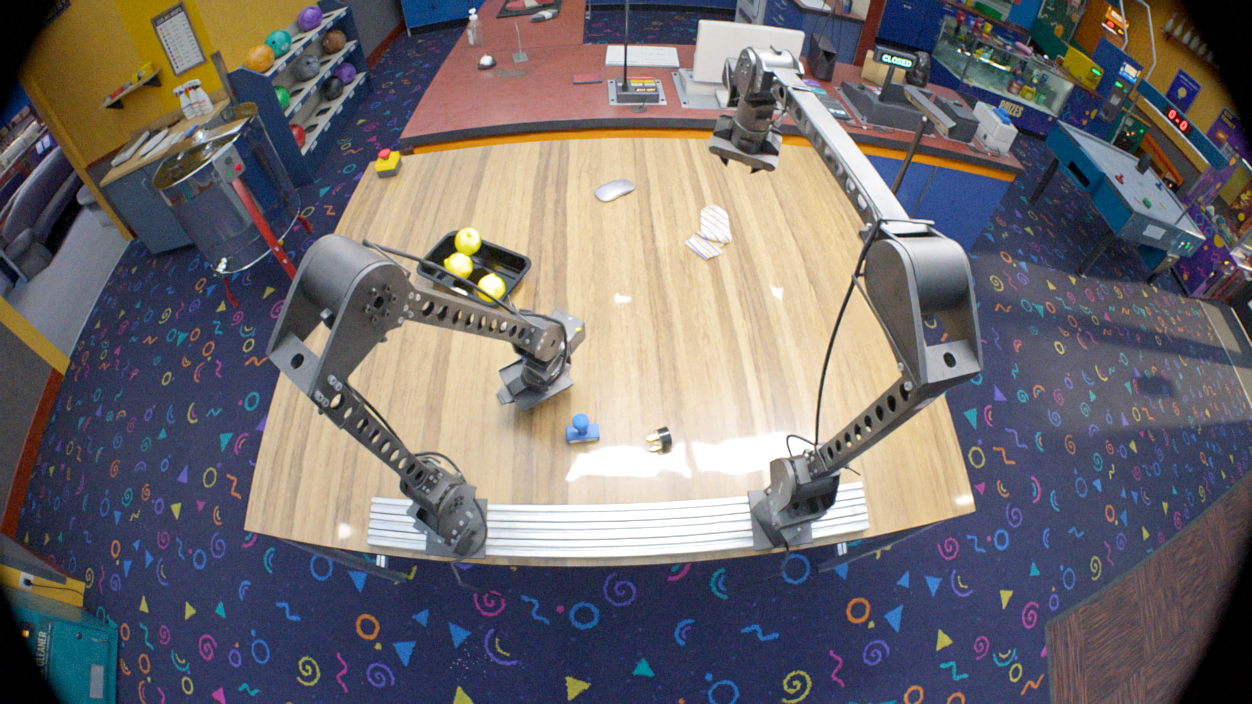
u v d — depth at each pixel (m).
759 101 0.622
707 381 0.980
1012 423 1.844
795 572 1.560
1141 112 3.424
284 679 1.234
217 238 1.634
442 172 1.369
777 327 1.053
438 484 0.622
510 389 0.859
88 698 0.742
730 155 0.722
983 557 1.508
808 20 2.563
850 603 1.477
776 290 1.111
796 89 0.519
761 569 1.574
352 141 3.108
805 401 0.953
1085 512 1.535
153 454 1.696
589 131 1.581
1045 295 2.322
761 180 1.341
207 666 1.180
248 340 2.105
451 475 0.663
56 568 1.101
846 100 1.677
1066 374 1.990
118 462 1.637
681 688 1.343
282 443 0.883
